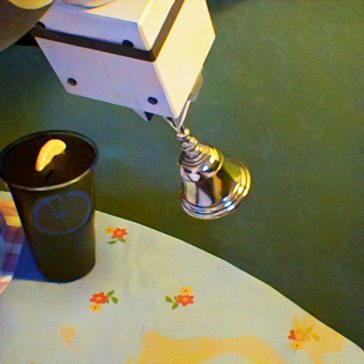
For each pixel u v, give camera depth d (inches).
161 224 45.24
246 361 29.43
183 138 22.44
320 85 37.11
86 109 41.92
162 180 43.29
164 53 17.27
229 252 45.00
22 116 43.48
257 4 35.64
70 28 17.00
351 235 41.78
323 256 43.17
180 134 22.43
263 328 30.66
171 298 32.15
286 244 43.43
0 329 31.28
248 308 31.51
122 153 42.98
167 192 43.70
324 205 41.13
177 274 33.22
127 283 32.95
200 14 18.55
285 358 29.45
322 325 30.63
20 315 31.82
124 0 16.24
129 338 30.59
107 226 35.87
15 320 31.62
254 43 36.82
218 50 37.58
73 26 16.87
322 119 38.16
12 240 35.34
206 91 39.12
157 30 16.67
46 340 30.72
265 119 39.09
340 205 40.84
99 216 36.45
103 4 16.25
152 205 44.58
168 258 34.01
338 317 45.53
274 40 36.44
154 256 34.15
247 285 32.51
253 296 32.01
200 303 31.85
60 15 16.67
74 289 32.82
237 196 23.60
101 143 43.00
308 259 43.61
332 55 36.04
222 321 31.04
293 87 37.59
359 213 40.79
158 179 43.33
